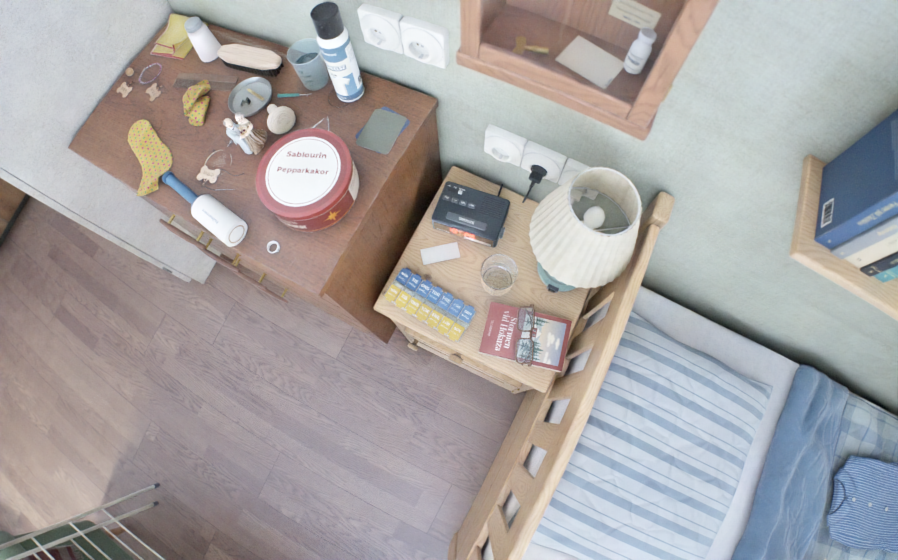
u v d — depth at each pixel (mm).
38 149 783
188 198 759
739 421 914
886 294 480
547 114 779
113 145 837
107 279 1630
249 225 779
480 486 1433
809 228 506
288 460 1446
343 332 1584
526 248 1024
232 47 864
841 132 483
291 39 902
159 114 858
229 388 1515
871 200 402
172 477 1408
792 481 898
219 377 1526
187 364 1536
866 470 896
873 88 403
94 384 1498
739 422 914
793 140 544
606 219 1010
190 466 1424
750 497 943
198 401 1497
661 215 769
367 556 1355
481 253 1020
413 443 1474
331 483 1427
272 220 782
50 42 699
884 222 402
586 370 770
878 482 882
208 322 1586
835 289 775
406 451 1466
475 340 962
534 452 1021
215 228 727
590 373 729
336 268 767
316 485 1424
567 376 945
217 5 880
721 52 491
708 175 708
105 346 1546
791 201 648
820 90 453
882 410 1002
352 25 778
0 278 1623
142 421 1464
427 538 1378
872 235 425
